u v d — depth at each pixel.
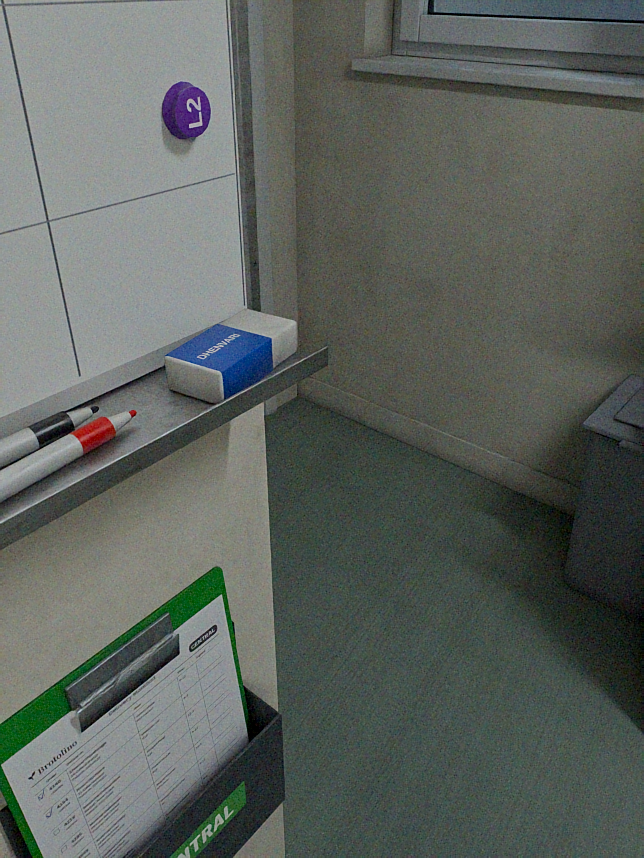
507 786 1.372
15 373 0.399
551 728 1.477
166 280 0.459
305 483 2.180
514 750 1.435
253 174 0.481
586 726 1.481
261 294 2.262
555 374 1.907
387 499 2.114
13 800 0.525
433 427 2.263
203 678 0.658
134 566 0.551
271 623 0.749
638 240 1.625
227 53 0.433
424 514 2.056
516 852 1.269
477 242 1.893
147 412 0.439
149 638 0.584
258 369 0.467
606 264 1.696
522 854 1.266
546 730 1.473
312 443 2.364
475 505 2.091
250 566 0.679
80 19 0.357
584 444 1.939
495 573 1.856
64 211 0.387
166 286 0.461
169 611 0.599
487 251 1.885
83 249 0.405
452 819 1.318
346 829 1.303
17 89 0.346
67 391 0.431
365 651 1.643
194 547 0.601
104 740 0.580
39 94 0.355
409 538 1.970
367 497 2.122
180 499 0.565
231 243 0.492
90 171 0.391
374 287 2.186
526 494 2.125
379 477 2.206
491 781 1.380
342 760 1.416
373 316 2.238
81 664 0.543
